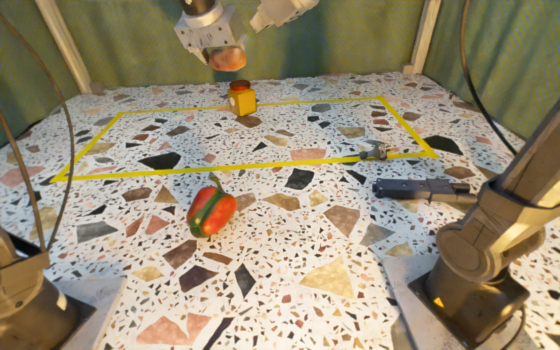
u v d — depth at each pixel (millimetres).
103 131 822
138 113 920
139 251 460
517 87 704
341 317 360
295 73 1152
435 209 510
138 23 1006
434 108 858
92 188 603
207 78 1134
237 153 694
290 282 403
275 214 516
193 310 376
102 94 1084
